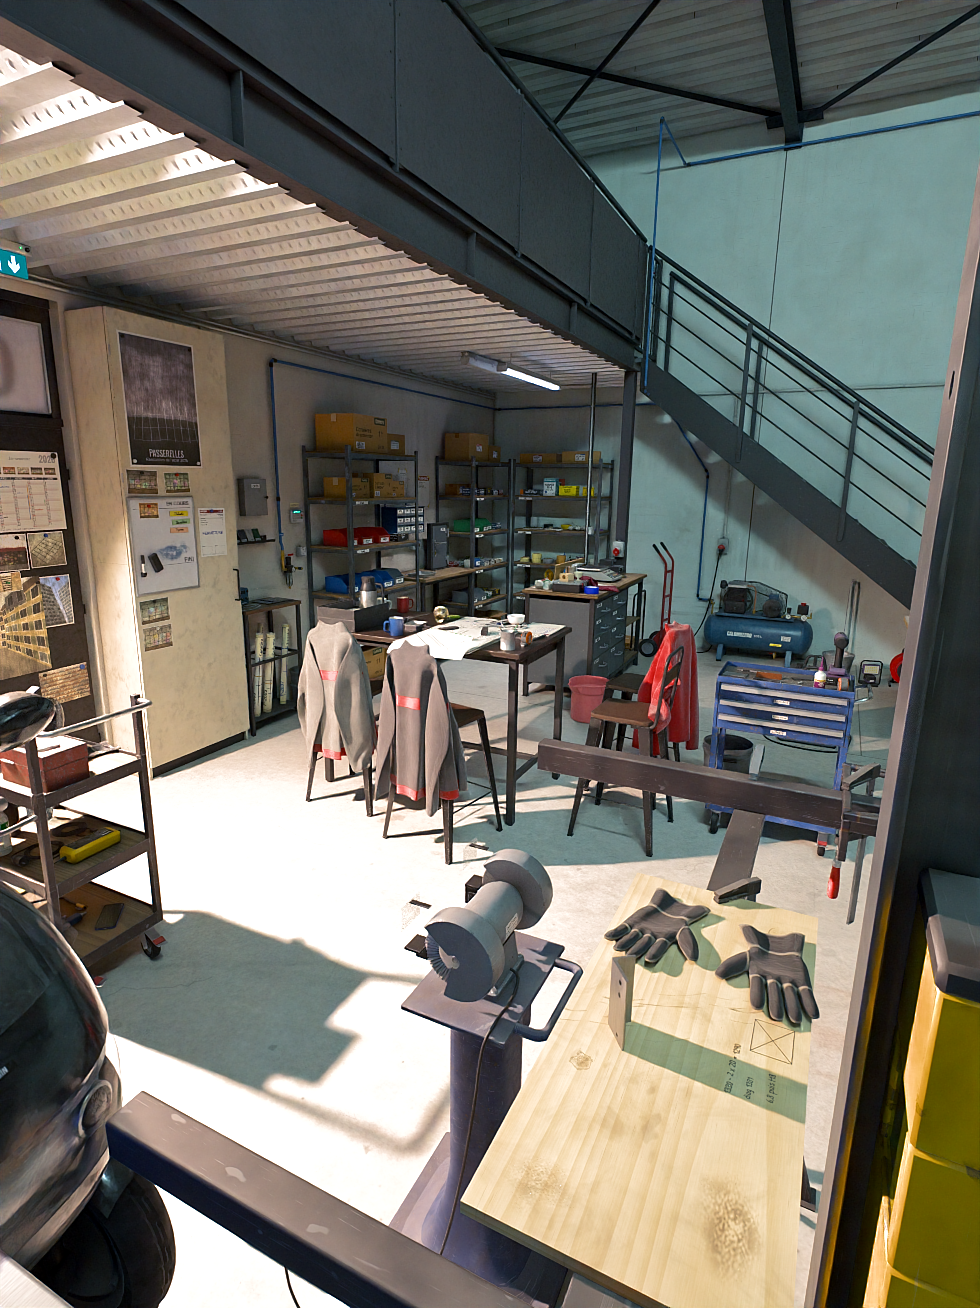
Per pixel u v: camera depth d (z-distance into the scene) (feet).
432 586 24.967
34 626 12.642
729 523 24.672
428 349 18.909
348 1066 7.224
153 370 12.932
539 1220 2.817
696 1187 2.958
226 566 15.011
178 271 11.840
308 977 8.509
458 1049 4.943
